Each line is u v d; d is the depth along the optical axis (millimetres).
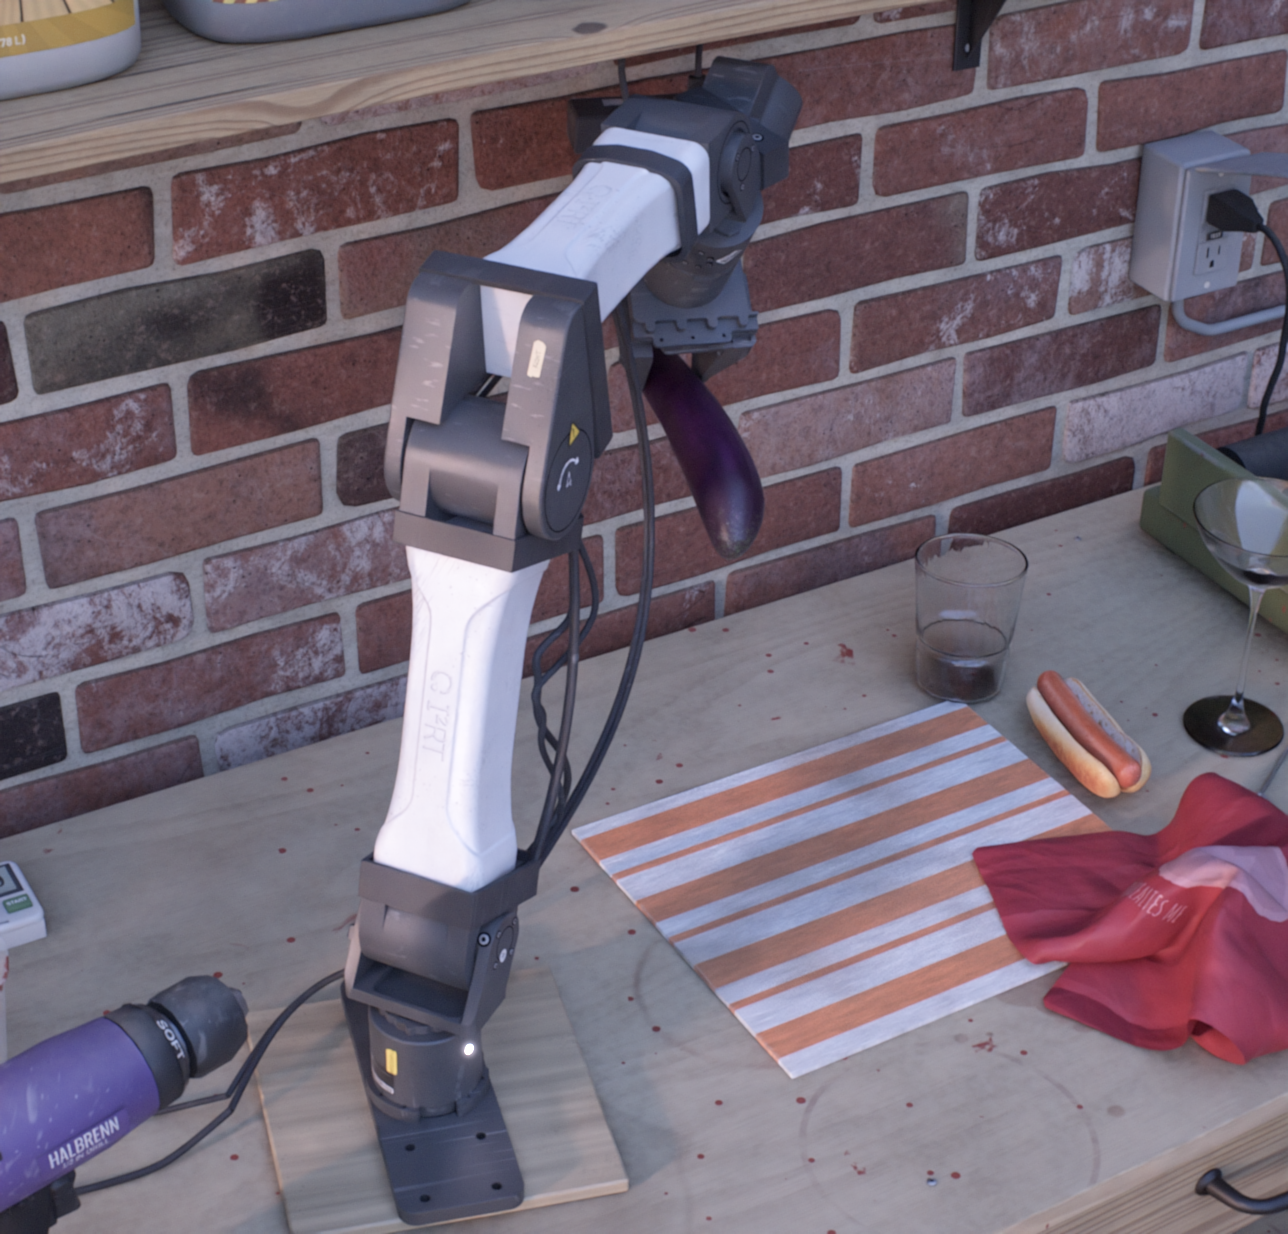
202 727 1743
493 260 1271
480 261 1256
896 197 1831
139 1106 1132
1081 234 1941
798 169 1767
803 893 1577
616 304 1326
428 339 1249
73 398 1564
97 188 1502
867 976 1510
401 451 1265
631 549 1859
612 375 1773
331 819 1642
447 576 1276
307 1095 1408
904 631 1840
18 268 1496
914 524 2002
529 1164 1365
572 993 1501
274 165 1553
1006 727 1739
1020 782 1678
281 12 1331
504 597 1273
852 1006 1487
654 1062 1450
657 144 1368
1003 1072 1445
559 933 1548
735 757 1706
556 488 1255
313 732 1790
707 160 1370
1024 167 1877
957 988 1501
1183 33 1892
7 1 1240
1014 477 2034
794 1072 1439
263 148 1547
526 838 1628
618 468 1815
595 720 1741
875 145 1795
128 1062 1130
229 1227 1333
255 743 1768
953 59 1785
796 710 1754
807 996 1495
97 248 1518
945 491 2001
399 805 1325
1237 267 1966
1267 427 2171
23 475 1567
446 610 1281
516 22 1374
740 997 1494
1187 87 1921
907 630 1841
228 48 1338
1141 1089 1432
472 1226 1338
